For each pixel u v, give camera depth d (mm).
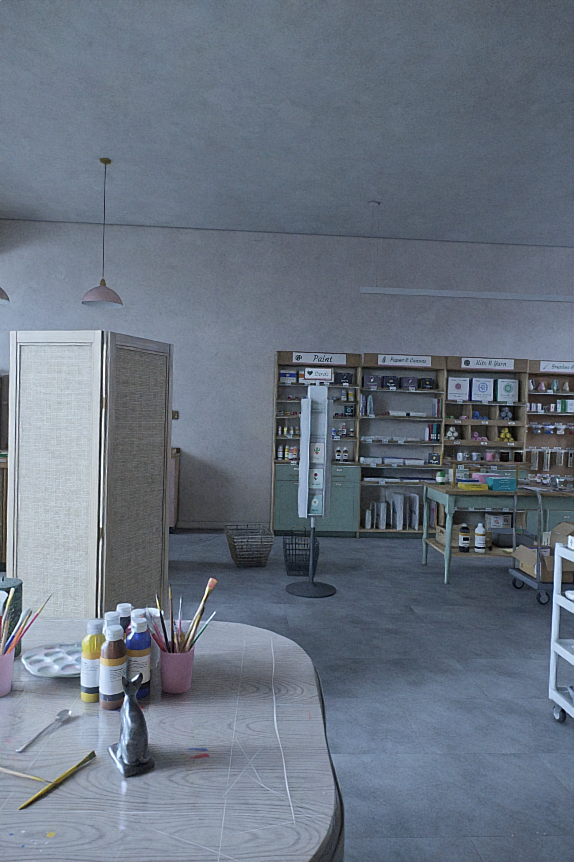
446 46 3340
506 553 4910
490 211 5920
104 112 4194
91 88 3888
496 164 4842
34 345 2453
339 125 4277
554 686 2648
